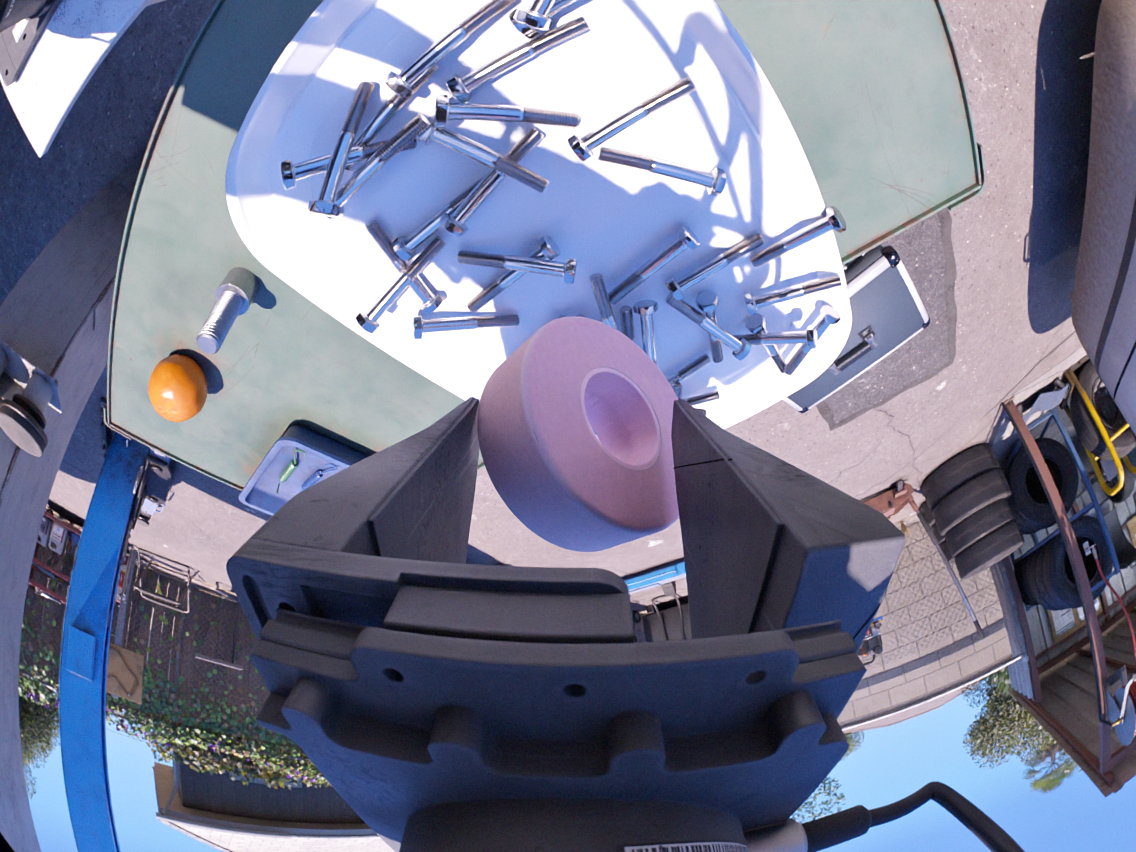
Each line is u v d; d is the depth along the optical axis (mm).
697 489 107
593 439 119
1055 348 1602
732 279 196
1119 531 2238
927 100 185
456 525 109
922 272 1209
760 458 89
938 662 2999
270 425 401
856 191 253
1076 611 2419
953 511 2428
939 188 242
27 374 297
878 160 231
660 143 141
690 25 101
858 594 61
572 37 108
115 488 1266
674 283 186
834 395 1755
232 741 2962
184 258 232
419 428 430
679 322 219
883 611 3659
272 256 145
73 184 544
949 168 226
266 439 419
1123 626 1712
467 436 118
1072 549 1383
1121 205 430
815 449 2128
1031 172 801
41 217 540
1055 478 2328
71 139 440
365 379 366
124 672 2113
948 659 2938
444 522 100
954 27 514
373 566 54
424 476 88
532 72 118
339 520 64
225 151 183
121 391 319
